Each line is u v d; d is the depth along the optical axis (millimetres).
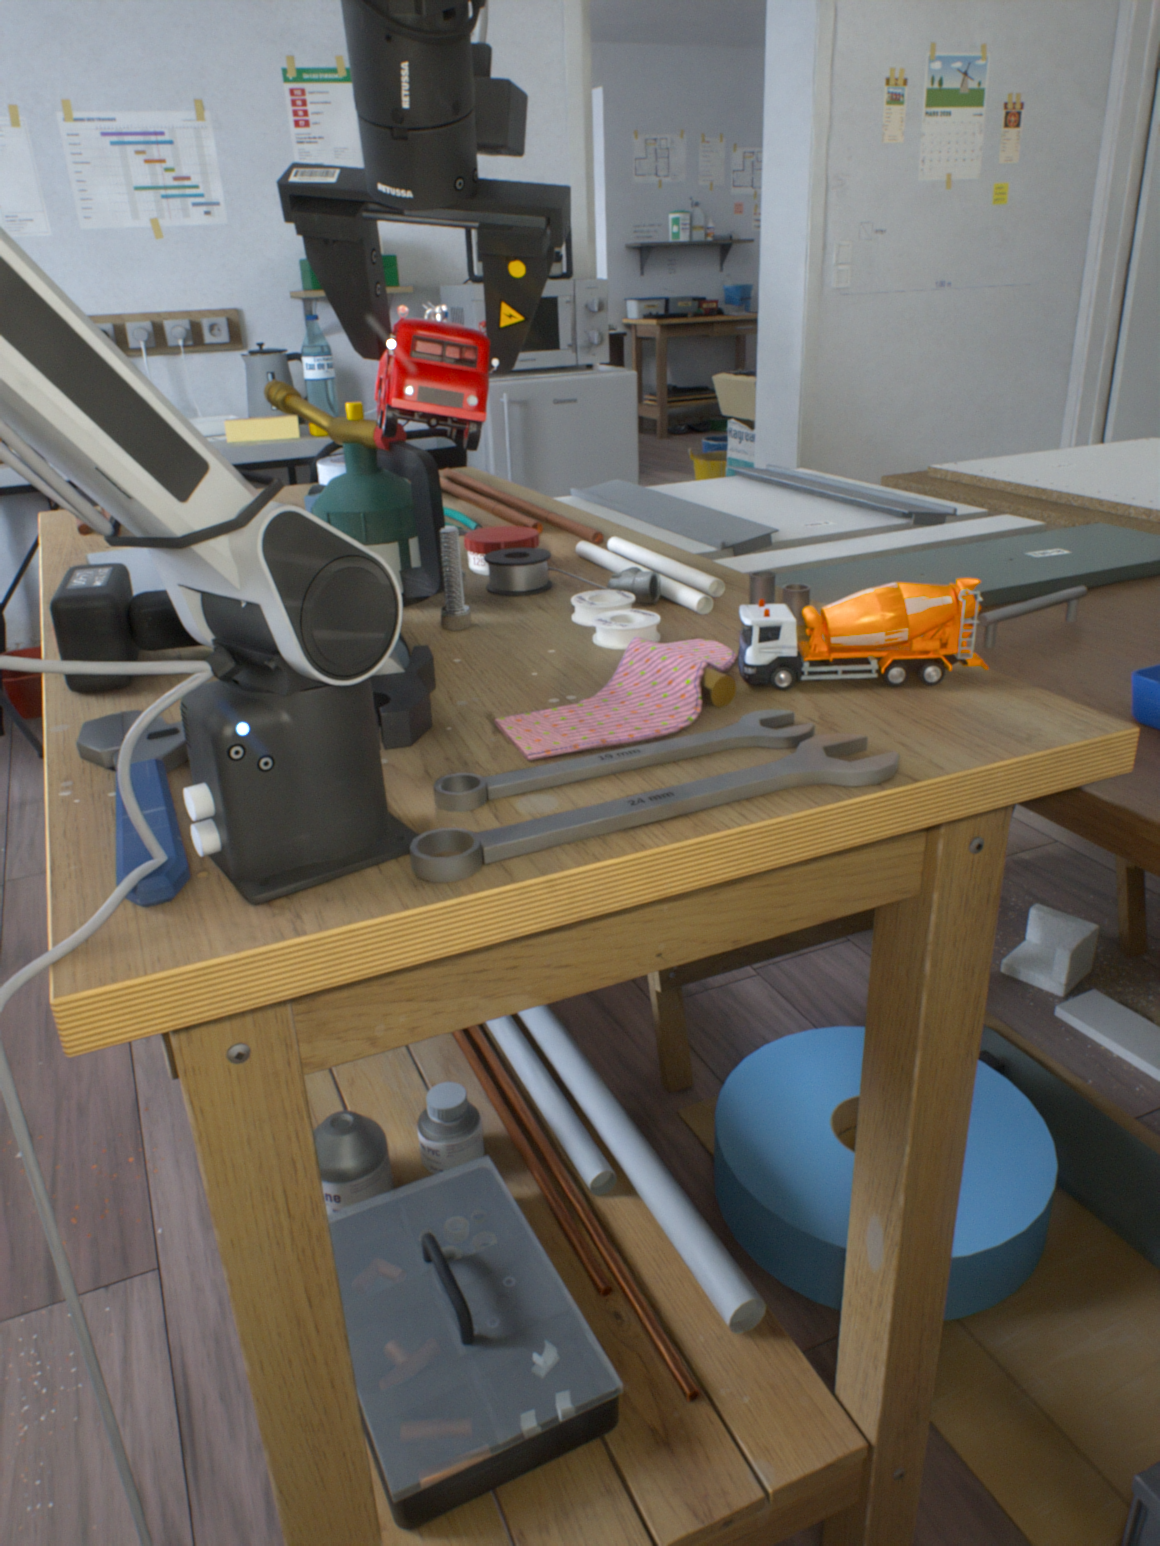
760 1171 1367
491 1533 876
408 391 603
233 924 497
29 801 2705
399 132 531
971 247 4483
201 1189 1518
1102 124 4526
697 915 655
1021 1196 1314
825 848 592
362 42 503
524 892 523
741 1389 980
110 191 3243
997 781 627
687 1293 1074
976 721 679
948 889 718
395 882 526
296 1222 601
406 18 490
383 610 505
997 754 633
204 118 3272
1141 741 845
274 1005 548
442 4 491
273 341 3564
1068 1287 1314
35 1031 1859
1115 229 4638
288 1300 618
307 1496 679
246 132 3329
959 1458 1138
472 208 563
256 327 3529
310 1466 671
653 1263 1108
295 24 3282
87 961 474
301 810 525
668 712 698
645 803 572
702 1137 1565
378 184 551
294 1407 649
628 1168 1191
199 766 526
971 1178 1343
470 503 1387
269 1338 622
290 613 468
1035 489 1797
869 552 1362
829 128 4062
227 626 508
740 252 8284
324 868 530
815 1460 919
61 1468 1165
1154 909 2067
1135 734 661
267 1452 653
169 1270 1395
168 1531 1102
